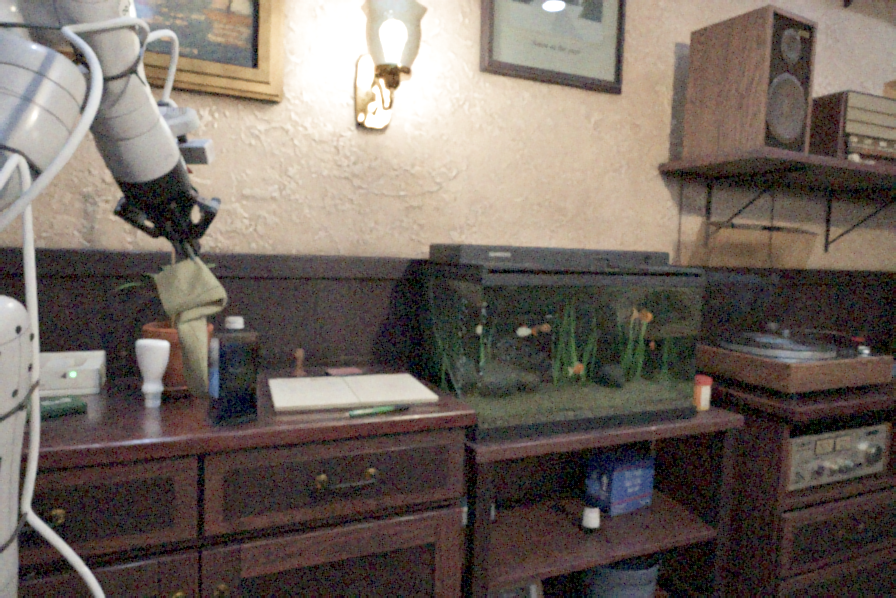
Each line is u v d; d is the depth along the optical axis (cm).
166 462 86.4
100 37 50.8
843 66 210.1
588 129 166.4
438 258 134.2
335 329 139.5
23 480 79.2
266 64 125.4
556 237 164.8
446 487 106.3
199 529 91.0
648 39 172.7
